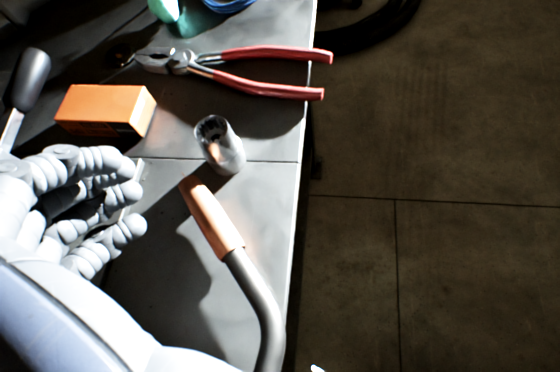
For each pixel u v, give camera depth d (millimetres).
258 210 251
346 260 1056
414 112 1260
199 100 307
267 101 295
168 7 335
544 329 904
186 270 238
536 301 935
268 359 186
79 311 64
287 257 232
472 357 898
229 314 221
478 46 1355
